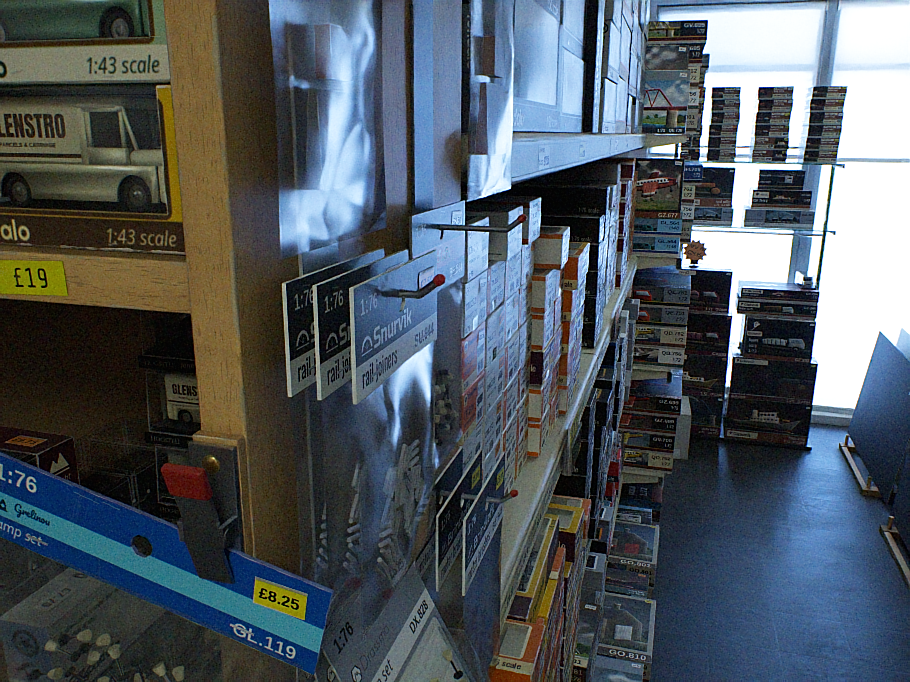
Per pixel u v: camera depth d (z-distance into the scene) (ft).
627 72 5.590
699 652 8.144
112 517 0.946
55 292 0.938
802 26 13.158
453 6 1.532
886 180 13.568
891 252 13.837
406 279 1.032
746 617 8.740
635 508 8.783
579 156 2.999
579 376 4.098
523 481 2.858
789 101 12.412
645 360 8.527
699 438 13.878
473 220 1.995
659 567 9.736
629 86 5.818
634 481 8.839
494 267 2.240
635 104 6.466
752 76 13.567
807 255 14.149
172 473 0.834
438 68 1.472
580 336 3.851
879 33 12.872
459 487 1.543
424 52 1.367
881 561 9.910
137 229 0.925
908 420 11.059
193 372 1.404
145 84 0.911
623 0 4.731
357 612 1.113
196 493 0.842
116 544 0.956
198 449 0.889
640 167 8.037
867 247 13.925
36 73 0.912
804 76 13.341
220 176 0.821
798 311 13.074
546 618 2.668
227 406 0.895
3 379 2.188
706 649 8.192
